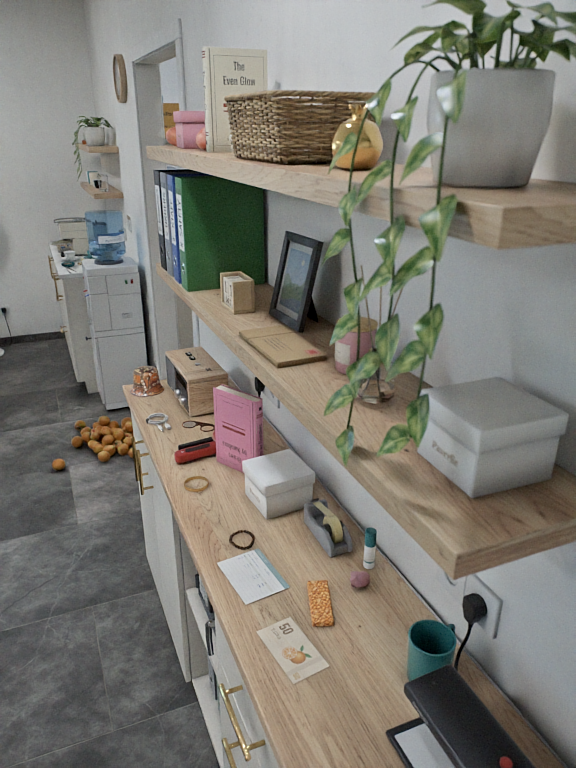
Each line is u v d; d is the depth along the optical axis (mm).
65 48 4784
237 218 1748
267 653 1138
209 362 2133
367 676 1091
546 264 842
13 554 2780
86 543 2855
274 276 1810
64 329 5274
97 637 2335
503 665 1066
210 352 2660
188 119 1726
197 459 1794
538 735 985
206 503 1586
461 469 806
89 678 2161
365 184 714
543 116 670
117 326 3968
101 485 3313
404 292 1180
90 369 4373
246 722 1238
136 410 2098
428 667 1033
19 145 4900
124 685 2135
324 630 1190
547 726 983
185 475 1712
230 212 1733
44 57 4752
